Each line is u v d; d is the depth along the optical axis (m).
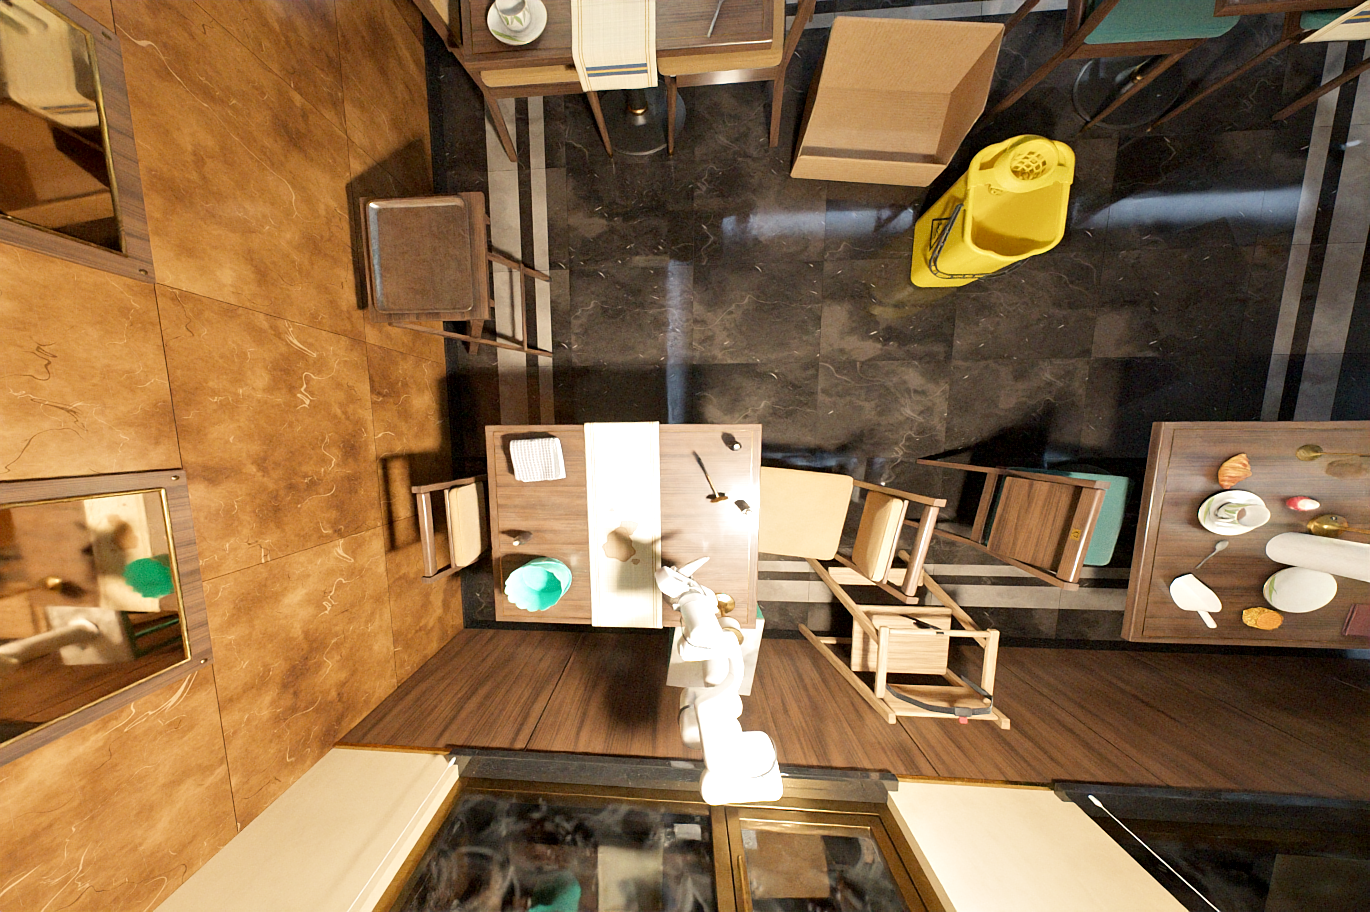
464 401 2.116
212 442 1.009
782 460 2.031
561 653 1.919
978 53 1.585
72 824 0.779
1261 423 1.177
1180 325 1.823
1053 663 1.822
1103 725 1.438
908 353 1.924
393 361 1.640
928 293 1.884
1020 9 1.548
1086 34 1.333
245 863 0.998
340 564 1.389
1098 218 1.794
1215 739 1.372
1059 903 0.907
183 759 0.953
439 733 1.412
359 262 1.465
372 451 1.530
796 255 1.906
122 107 0.829
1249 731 1.407
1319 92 1.560
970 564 2.026
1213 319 1.810
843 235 1.880
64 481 0.753
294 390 1.222
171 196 0.926
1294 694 1.603
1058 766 1.264
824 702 1.566
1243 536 1.219
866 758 1.297
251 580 1.102
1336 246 1.740
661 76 1.854
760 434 1.289
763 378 1.988
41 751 0.741
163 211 0.912
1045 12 1.713
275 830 1.080
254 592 1.109
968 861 0.996
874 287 1.898
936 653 1.589
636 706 1.547
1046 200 1.488
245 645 1.087
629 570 1.378
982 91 1.535
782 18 1.383
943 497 1.995
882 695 1.396
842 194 1.859
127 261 0.837
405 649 1.717
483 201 1.291
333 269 1.357
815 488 1.565
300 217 1.239
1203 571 1.240
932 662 1.595
